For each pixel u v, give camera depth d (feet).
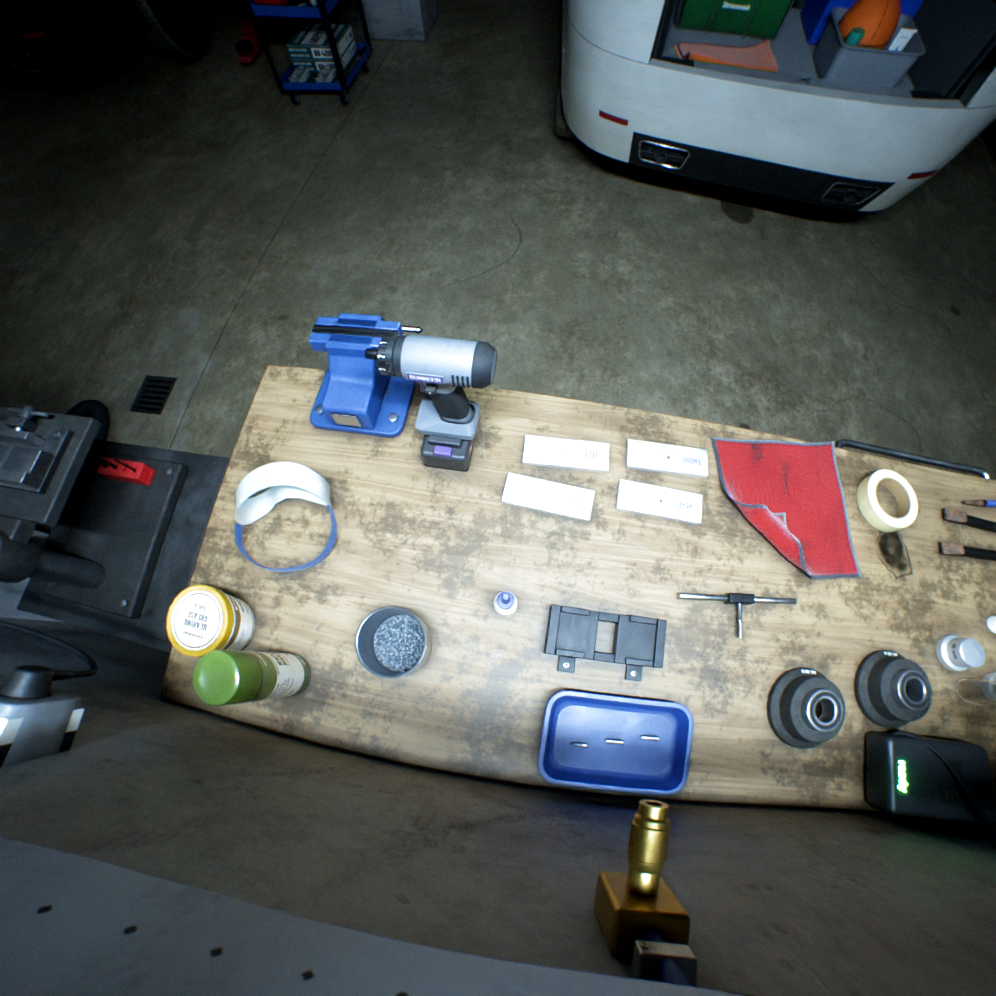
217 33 9.857
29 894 0.503
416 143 7.946
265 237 7.095
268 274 6.784
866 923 0.958
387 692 2.082
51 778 1.014
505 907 0.901
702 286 6.664
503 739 2.016
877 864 1.305
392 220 7.141
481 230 7.025
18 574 2.208
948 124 4.510
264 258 6.916
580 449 2.451
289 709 2.046
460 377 1.764
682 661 2.123
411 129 8.131
